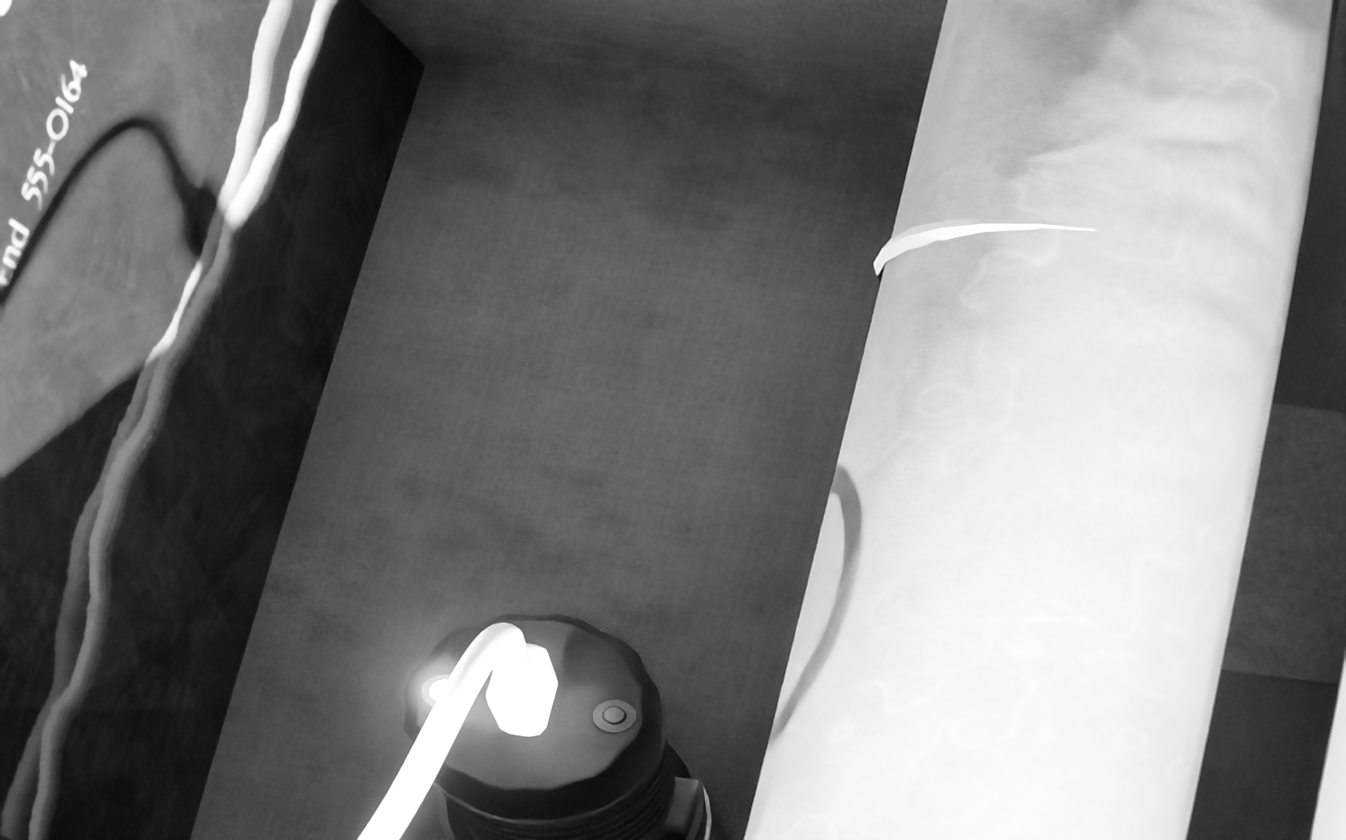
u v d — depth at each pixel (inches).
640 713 16.55
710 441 21.97
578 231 22.61
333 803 21.03
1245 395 15.81
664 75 22.95
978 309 15.65
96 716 19.64
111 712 19.81
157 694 20.35
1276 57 16.34
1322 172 17.95
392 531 21.76
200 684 20.88
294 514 21.83
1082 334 15.45
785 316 22.32
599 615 21.50
